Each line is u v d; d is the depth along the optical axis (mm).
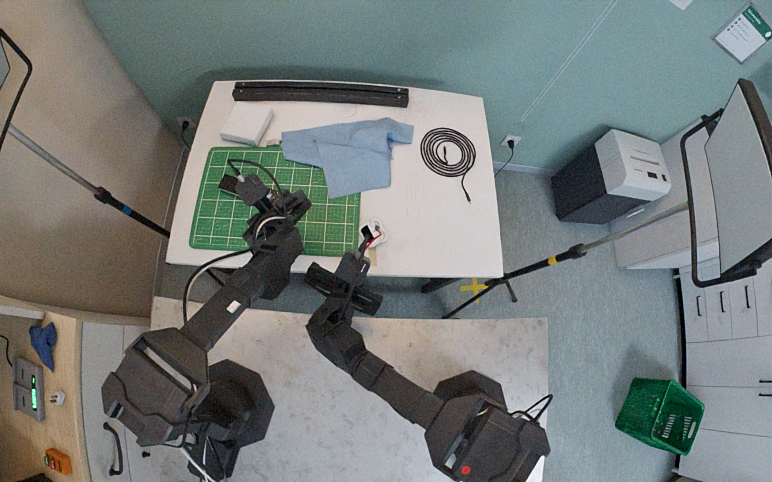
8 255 433
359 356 410
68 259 695
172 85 1025
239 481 539
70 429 350
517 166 1742
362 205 806
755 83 739
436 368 689
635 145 1227
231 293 379
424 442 634
